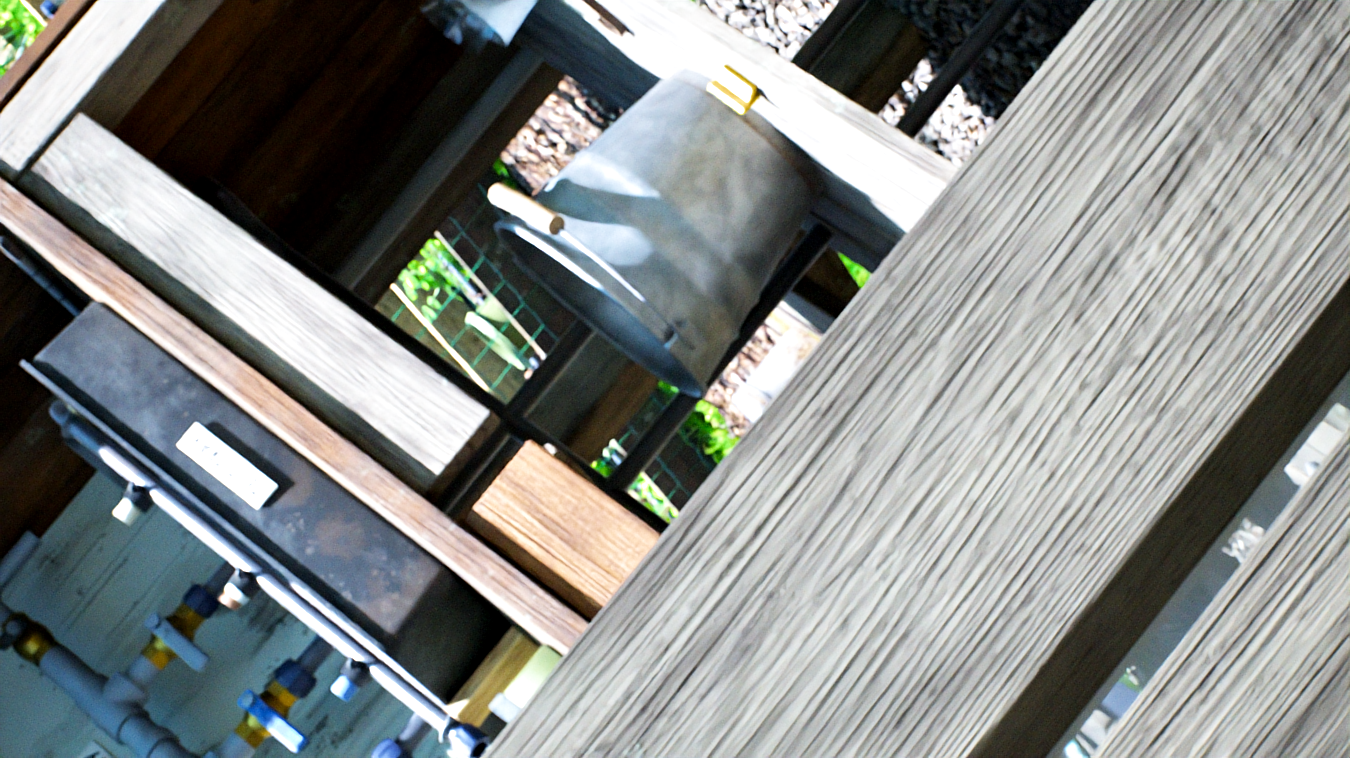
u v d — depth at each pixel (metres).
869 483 0.837
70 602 3.336
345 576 2.775
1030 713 0.811
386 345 2.813
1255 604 0.700
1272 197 0.834
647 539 2.663
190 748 3.230
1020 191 0.856
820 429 0.847
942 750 0.804
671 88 2.964
